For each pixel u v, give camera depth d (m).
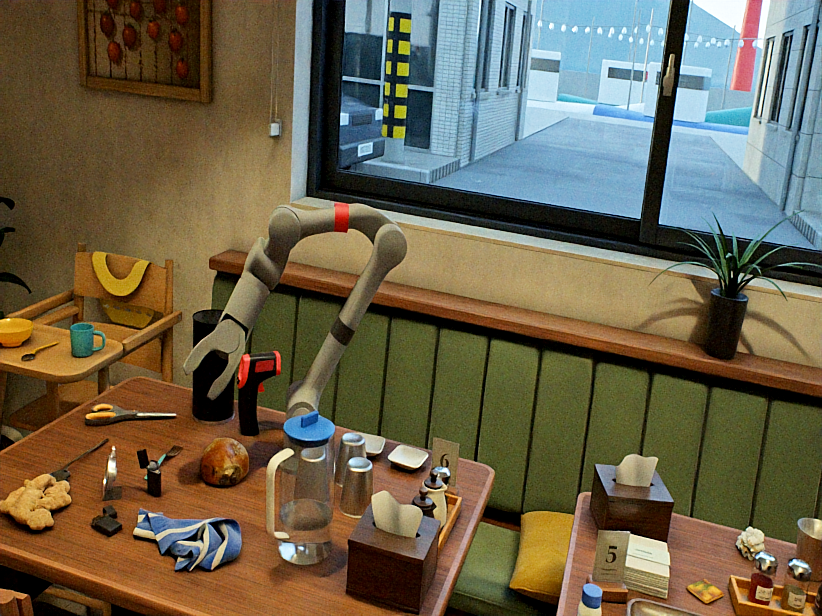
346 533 1.476
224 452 1.580
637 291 2.098
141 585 1.278
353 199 2.418
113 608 1.704
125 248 2.564
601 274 2.118
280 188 2.353
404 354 2.202
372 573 1.294
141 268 2.418
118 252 2.576
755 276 1.923
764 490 1.968
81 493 1.503
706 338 2.003
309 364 2.289
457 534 1.513
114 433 1.732
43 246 2.663
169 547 1.360
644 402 2.036
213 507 1.508
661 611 1.340
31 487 1.439
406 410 2.217
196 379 1.805
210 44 2.314
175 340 2.578
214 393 1.521
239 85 2.326
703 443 2.008
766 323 2.017
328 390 2.282
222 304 2.354
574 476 2.101
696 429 1.999
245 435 1.789
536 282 2.176
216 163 2.401
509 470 2.149
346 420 2.272
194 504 1.510
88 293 2.488
